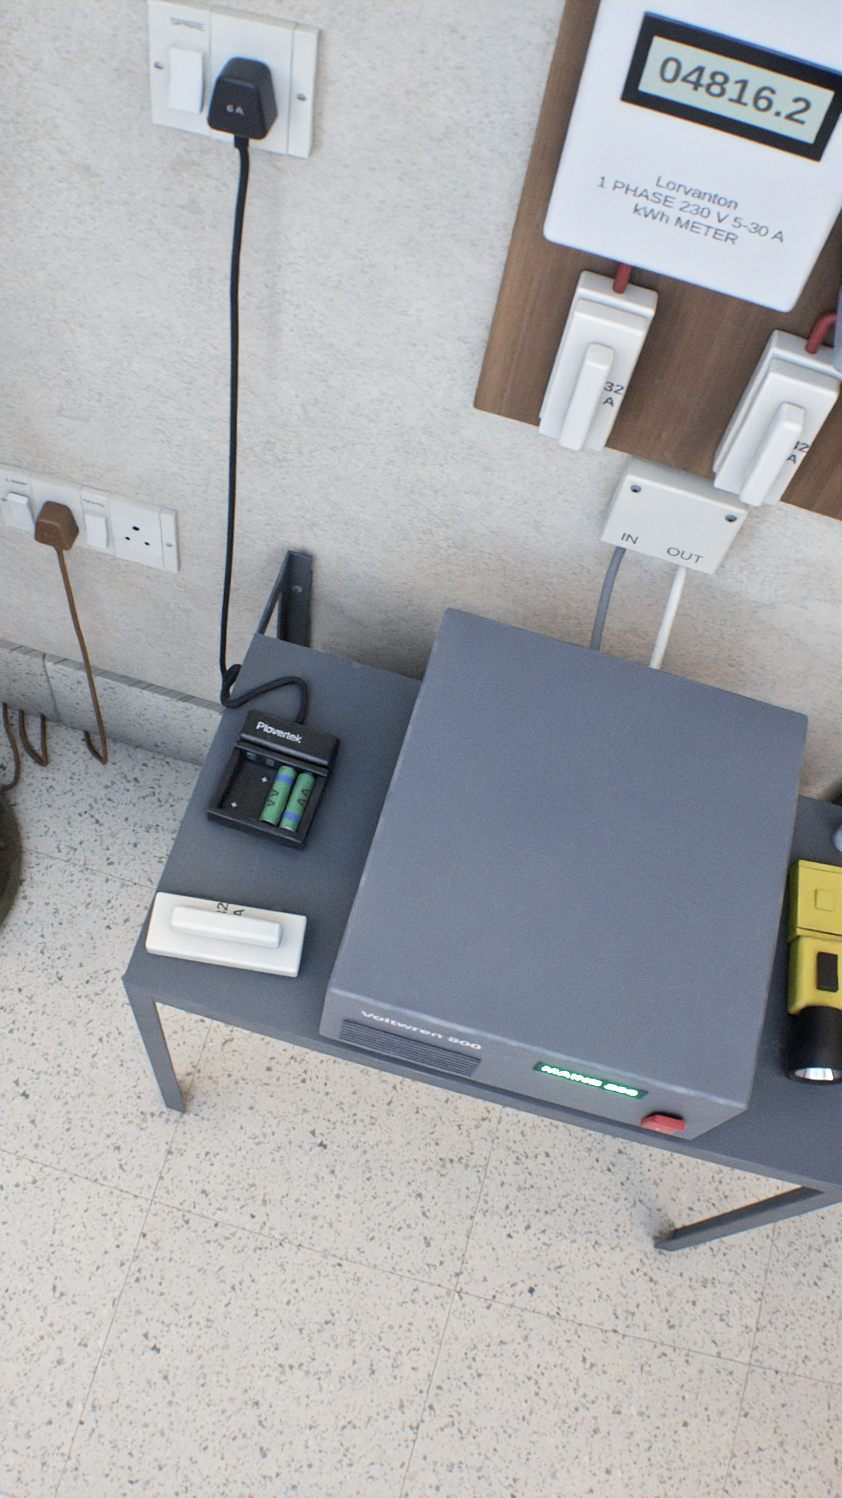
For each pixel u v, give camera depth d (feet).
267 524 3.591
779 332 2.418
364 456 3.222
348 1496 3.980
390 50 2.177
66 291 2.953
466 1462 4.067
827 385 2.388
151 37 2.232
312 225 2.596
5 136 2.562
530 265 2.463
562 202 2.080
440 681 2.975
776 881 2.849
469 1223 4.427
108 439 3.430
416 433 3.094
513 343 2.661
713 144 1.898
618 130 1.924
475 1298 4.314
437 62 2.176
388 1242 4.368
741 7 1.680
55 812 4.923
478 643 3.031
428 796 2.846
